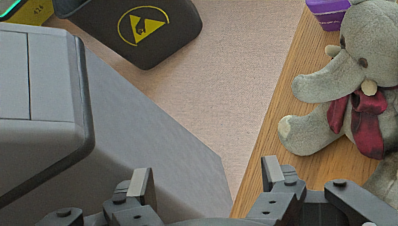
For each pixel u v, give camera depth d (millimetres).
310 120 805
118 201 225
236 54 2122
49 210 1348
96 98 1372
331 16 886
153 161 1470
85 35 2554
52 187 1296
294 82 649
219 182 1792
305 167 826
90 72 1409
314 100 659
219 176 1817
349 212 218
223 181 1826
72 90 1294
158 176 1454
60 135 1208
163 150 1553
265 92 1983
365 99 668
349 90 664
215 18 2258
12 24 1352
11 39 1321
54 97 1259
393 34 629
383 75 647
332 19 892
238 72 2077
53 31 1386
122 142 1377
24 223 1354
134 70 2313
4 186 1251
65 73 1315
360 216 210
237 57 2113
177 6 2113
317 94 655
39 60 1311
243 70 2071
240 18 2200
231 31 2188
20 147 1186
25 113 1204
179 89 2160
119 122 1414
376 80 658
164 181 1469
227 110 2016
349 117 733
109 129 1354
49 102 1245
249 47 2111
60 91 1276
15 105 1208
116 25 2060
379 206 215
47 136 1196
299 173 825
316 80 653
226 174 1891
